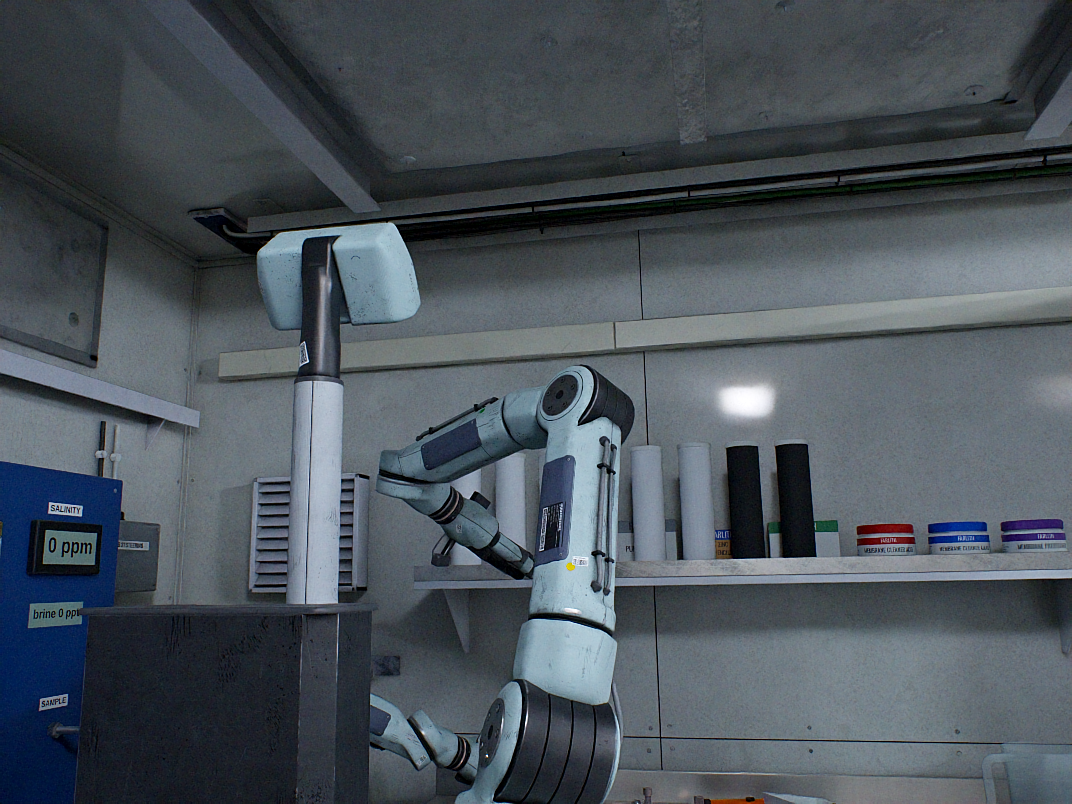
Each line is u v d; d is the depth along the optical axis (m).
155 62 1.380
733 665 1.772
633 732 1.788
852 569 1.533
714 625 1.794
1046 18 1.271
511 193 1.775
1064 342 1.756
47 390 1.699
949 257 1.836
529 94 1.436
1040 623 1.668
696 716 1.768
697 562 1.592
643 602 1.834
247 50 1.324
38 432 1.670
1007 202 1.832
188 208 1.921
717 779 1.720
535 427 1.101
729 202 1.808
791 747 1.719
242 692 0.679
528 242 2.048
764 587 1.788
